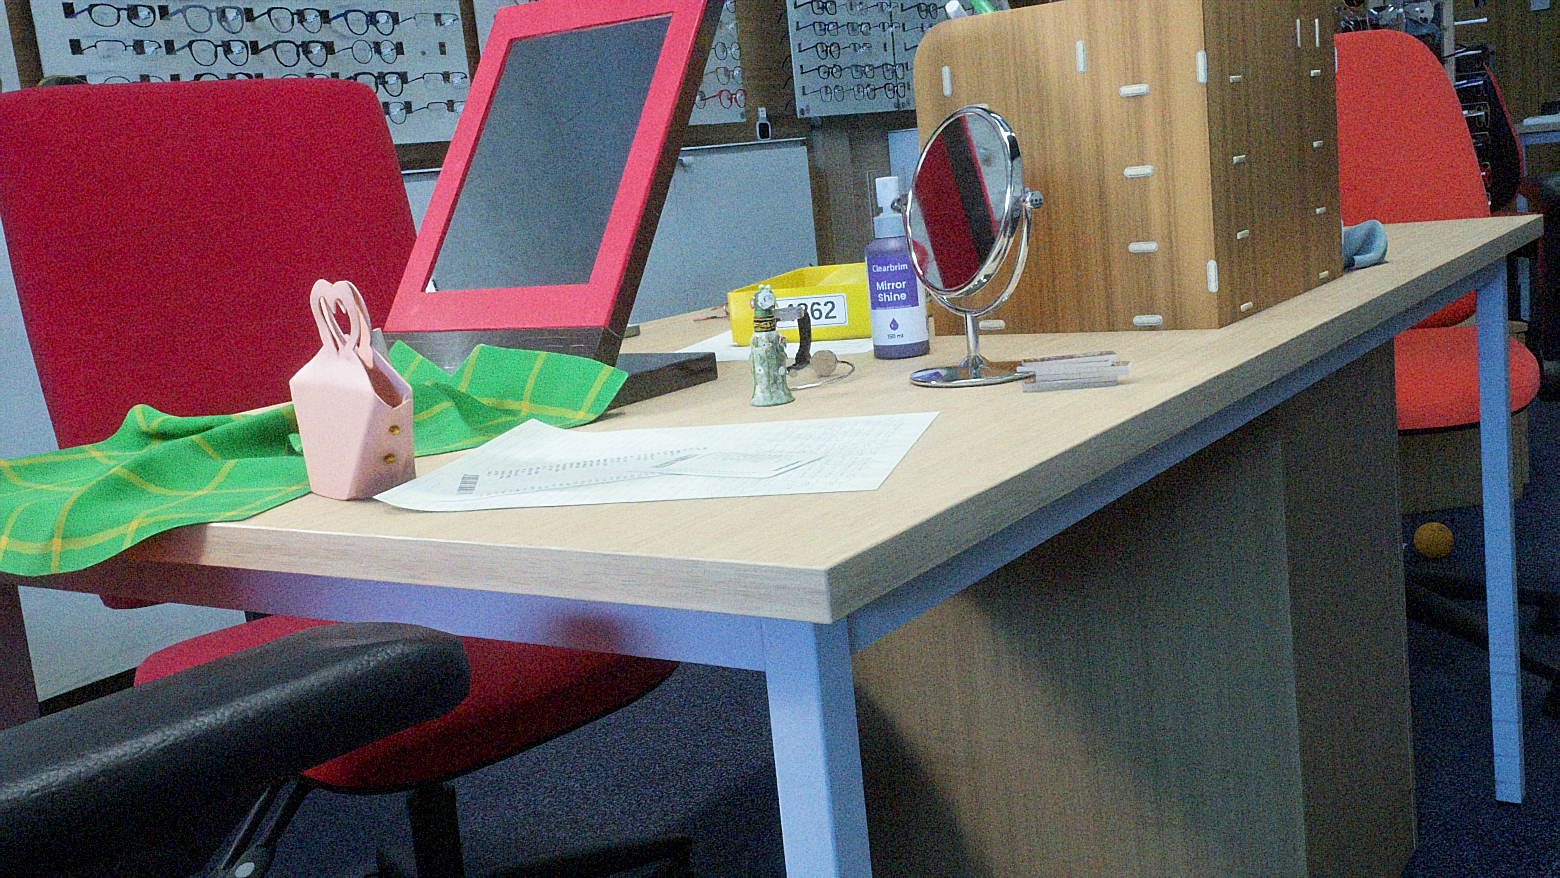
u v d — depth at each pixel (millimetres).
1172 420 971
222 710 547
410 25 3438
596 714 1609
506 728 1529
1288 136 1378
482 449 981
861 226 5171
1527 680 2458
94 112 1731
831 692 722
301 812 2434
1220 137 1241
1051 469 831
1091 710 1687
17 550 974
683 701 2736
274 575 927
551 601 804
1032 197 1031
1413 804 1930
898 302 1254
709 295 4012
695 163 3962
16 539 979
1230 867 1632
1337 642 1677
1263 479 1535
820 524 730
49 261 1669
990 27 1304
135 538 909
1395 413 1861
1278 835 1596
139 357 1720
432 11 3489
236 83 1867
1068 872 1741
